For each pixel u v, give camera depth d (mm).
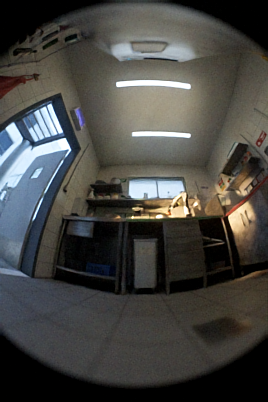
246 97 898
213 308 382
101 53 875
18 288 346
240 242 939
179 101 1584
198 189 2372
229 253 1018
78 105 1565
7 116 436
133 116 1909
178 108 1702
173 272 987
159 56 551
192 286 1060
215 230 1570
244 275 788
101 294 843
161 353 132
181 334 227
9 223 979
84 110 1742
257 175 1102
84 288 940
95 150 2584
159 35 187
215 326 206
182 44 245
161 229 1650
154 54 501
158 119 1939
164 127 2075
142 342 205
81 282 1190
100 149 2566
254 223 770
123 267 1071
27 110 631
